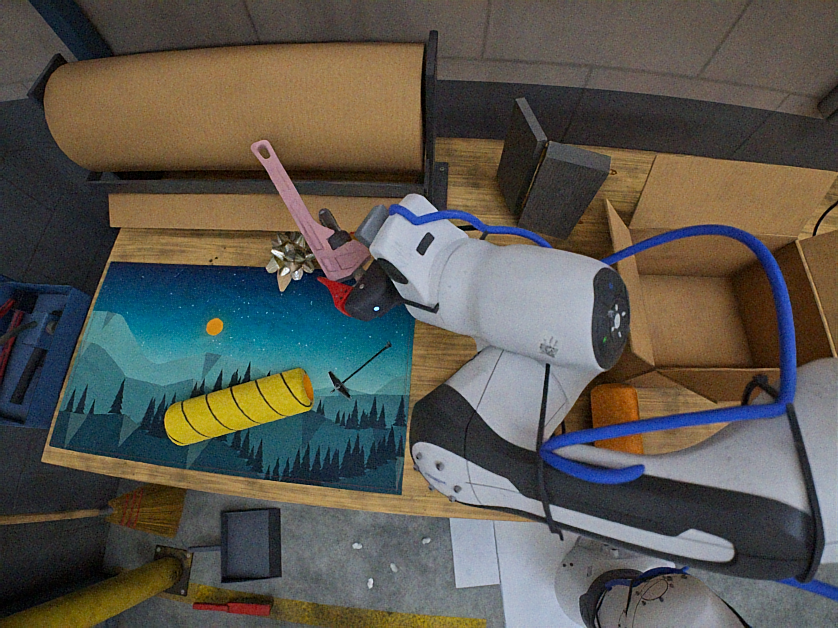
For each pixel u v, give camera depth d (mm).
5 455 903
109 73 484
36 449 1001
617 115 702
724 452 166
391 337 636
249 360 627
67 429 587
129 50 616
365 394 603
